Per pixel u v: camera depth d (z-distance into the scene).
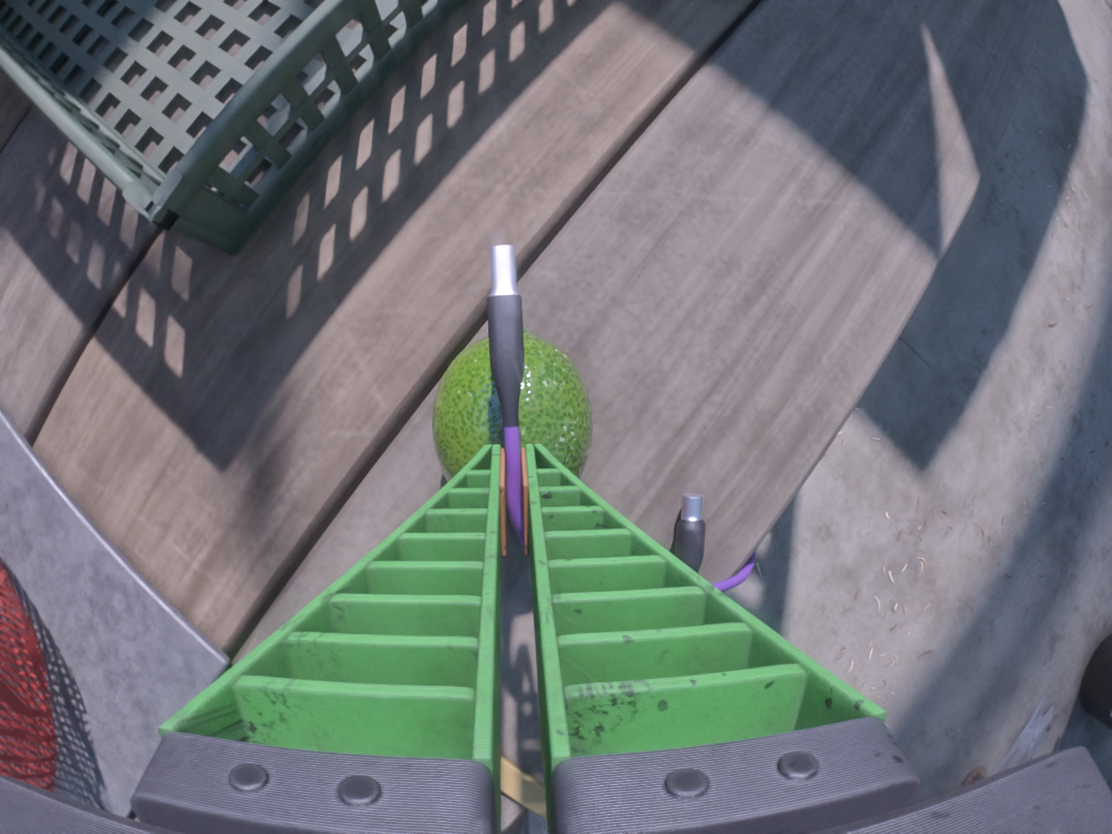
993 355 1.109
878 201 0.255
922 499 1.098
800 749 0.065
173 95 0.245
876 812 0.058
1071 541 1.103
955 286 1.111
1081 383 1.114
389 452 0.249
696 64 0.263
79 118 0.211
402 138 0.252
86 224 0.247
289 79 0.192
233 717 0.077
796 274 0.253
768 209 0.253
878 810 0.058
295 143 0.236
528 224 0.251
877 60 0.257
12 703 0.183
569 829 0.057
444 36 0.253
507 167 0.252
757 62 0.255
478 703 0.077
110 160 0.179
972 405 1.105
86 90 0.247
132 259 0.250
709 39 0.257
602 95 0.254
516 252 0.251
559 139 0.253
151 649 0.237
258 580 0.245
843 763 0.062
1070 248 1.123
